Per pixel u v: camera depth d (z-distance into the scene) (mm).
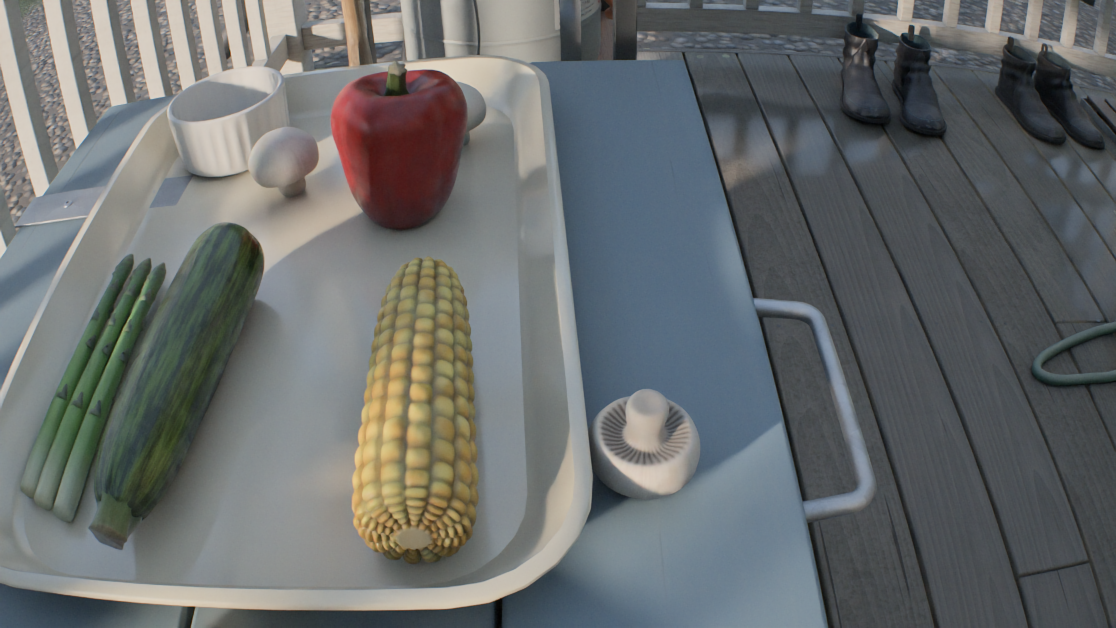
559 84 666
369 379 378
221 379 429
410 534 325
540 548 324
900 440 1074
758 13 1806
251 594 303
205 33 1384
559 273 440
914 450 1061
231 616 328
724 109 1733
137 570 340
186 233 530
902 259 1356
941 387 1142
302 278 489
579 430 363
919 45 1769
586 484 342
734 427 402
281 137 527
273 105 569
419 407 346
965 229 1421
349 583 340
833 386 430
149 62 1161
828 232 1411
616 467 354
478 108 567
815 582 338
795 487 375
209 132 548
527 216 519
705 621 328
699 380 425
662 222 524
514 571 313
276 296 478
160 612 327
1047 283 1310
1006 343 1204
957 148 1635
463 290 440
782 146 1621
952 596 895
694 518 365
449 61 638
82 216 556
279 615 330
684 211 532
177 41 1265
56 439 379
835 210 1459
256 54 1673
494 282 481
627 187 553
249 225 532
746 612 330
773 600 333
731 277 484
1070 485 996
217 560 347
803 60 1926
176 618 325
